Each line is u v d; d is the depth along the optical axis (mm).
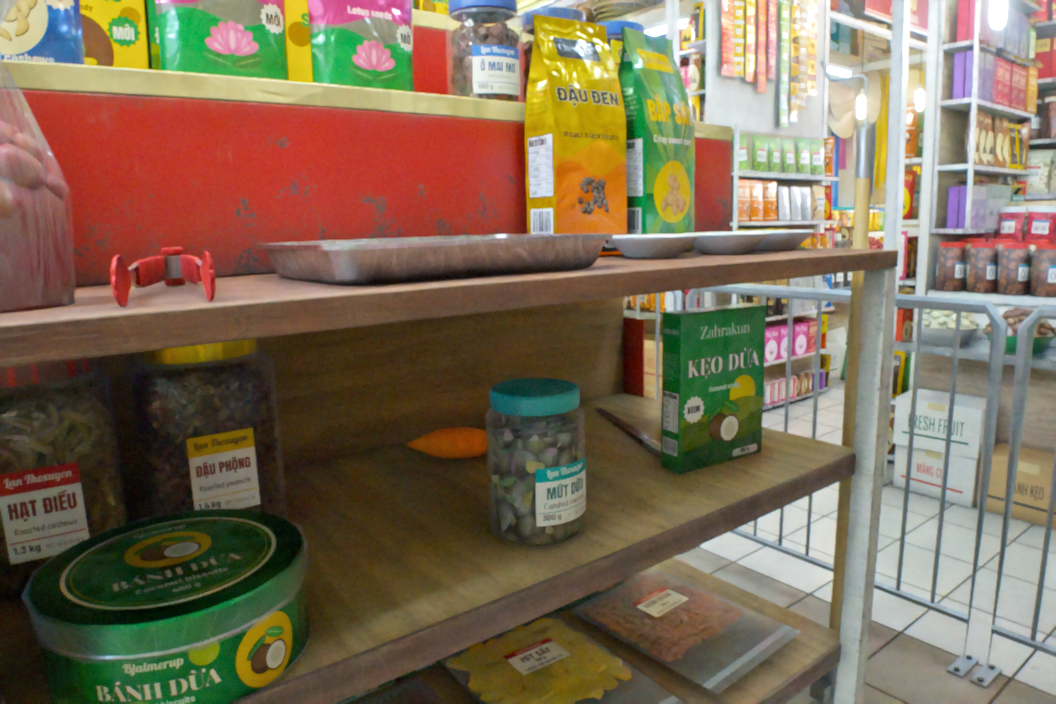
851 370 980
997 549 2478
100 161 569
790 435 1018
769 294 2170
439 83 1035
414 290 470
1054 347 2781
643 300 4272
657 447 957
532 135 800
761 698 860
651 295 4182
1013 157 3280
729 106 4077
